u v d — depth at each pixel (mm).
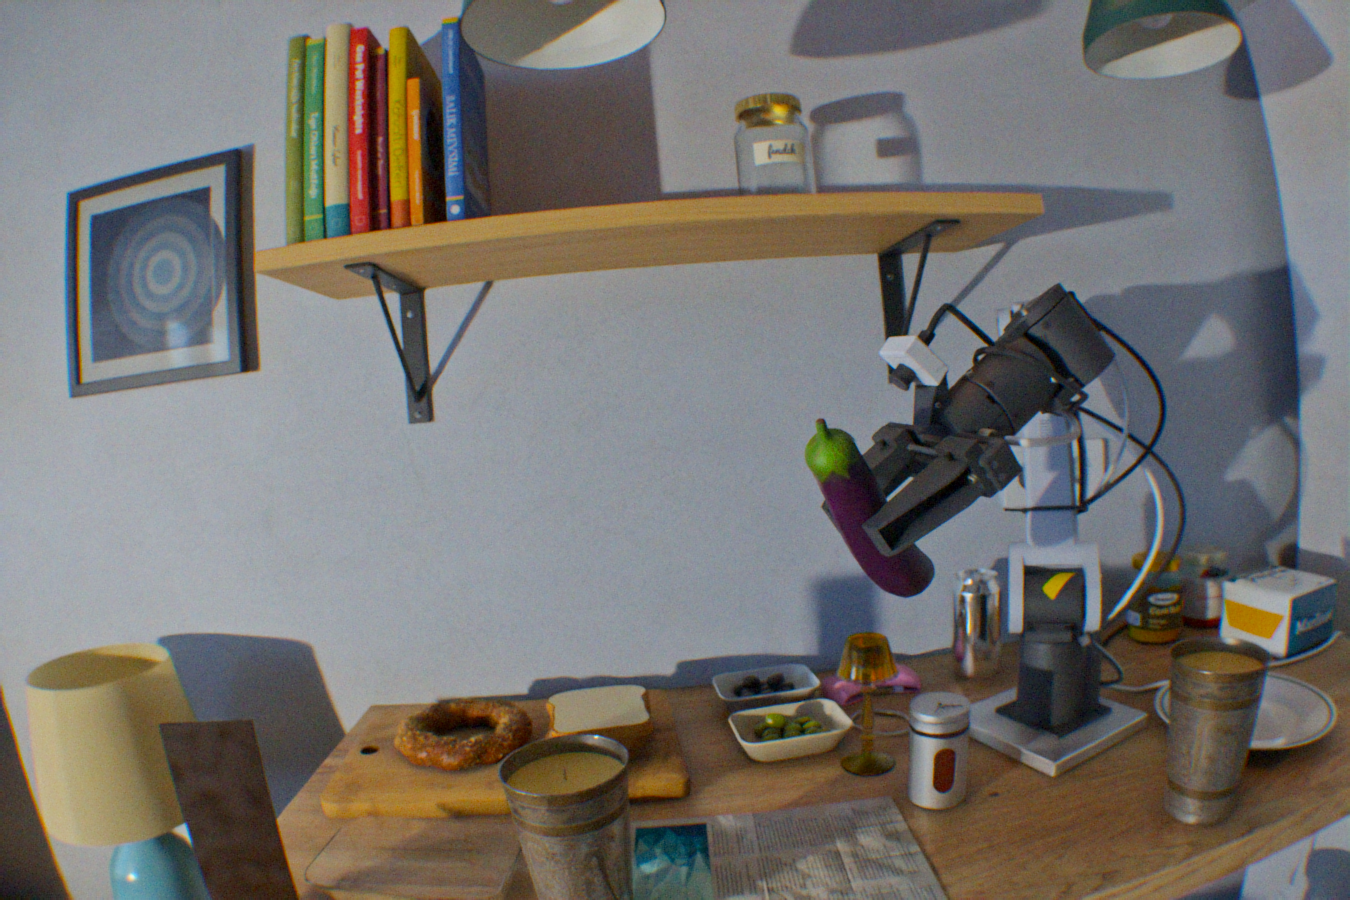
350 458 887
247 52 844
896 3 875
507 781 454
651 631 916
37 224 843
